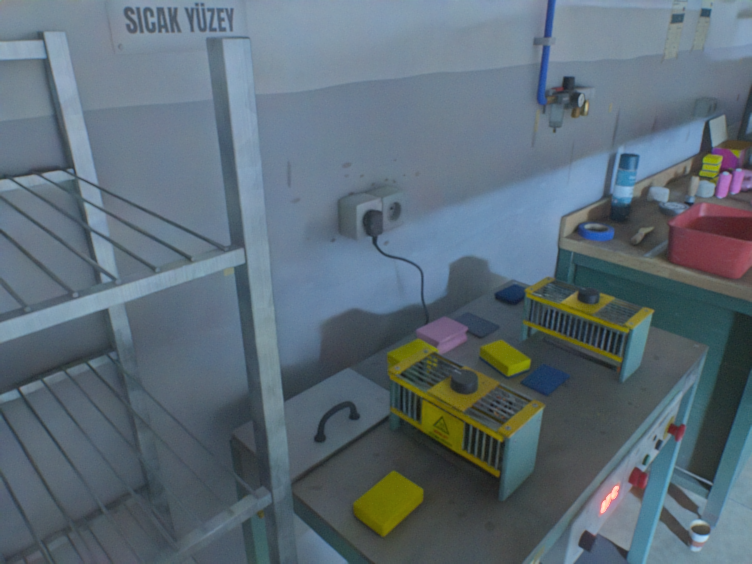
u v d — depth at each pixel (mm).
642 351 1136
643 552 1469
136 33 755
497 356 1137
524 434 812
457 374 873
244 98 432
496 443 849
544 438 959
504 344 1179
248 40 420
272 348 531
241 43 417
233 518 565
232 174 452
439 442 949
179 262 447
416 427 997
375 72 1083
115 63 749
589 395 1068
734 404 1694
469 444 833
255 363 527
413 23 1116
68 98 697
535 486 860
